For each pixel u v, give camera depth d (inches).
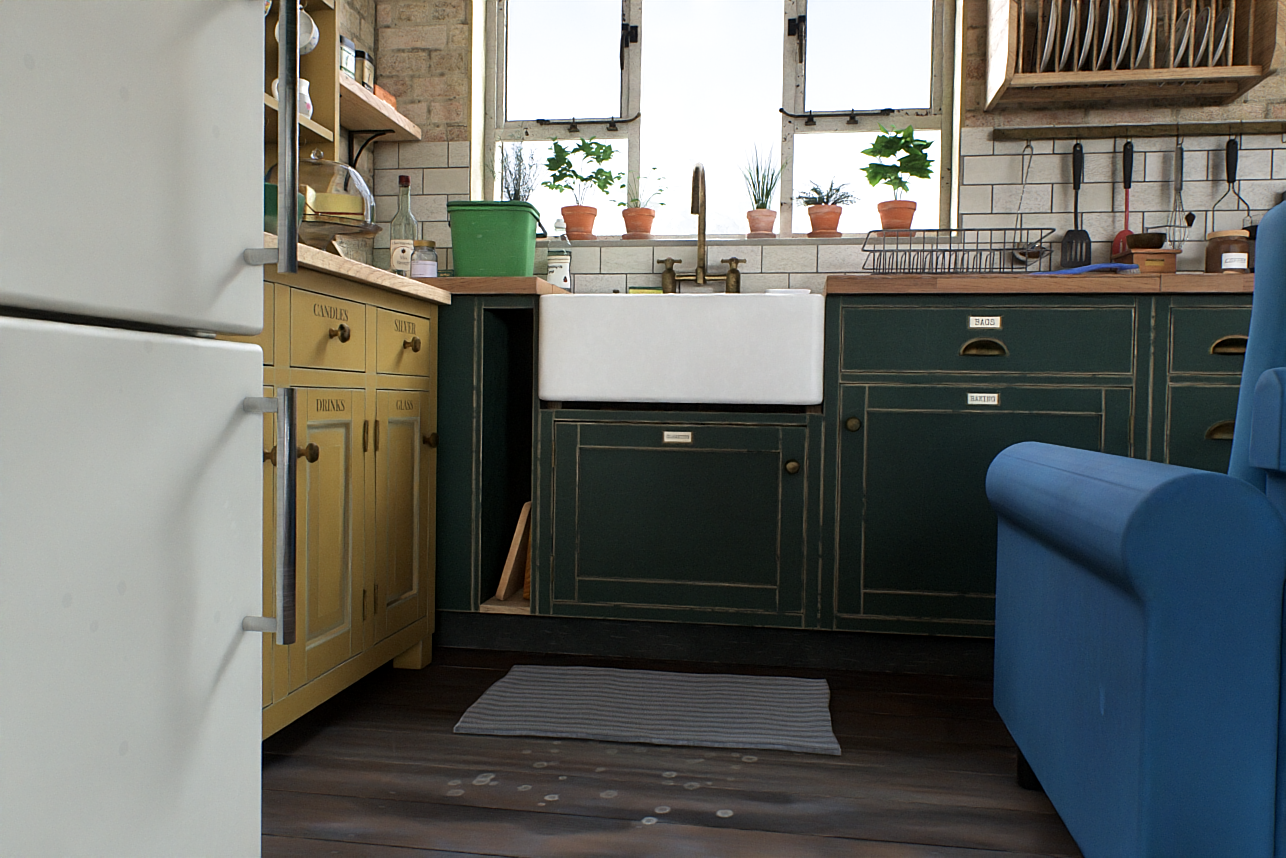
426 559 89.54
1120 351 85.40
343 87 96.63
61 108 33.93
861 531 89.29
